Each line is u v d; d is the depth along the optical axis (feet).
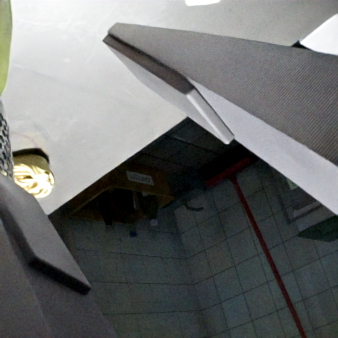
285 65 0.212
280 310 8.015
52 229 0.322
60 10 0.986
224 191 9.170
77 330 0.231
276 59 0.217
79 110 1.312
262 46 0.228
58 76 1.168
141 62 0.289
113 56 1.157
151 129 1.489
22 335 0.215
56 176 1.593
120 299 7.651
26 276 0.238
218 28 1.160
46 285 0.250
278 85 0.208
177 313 8.473
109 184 7.069
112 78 1.229
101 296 7.393
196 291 9.164
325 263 7.666
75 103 1.280
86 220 7.952
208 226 9.262
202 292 9.081
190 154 7.980
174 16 1.088
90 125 1.388
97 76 1.207
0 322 0.229
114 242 8.184
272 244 8.344
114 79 1.235
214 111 0.268
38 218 0.317
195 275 9.253
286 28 1.219
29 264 0.253
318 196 0.238
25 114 1.264
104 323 0.270
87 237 7.781
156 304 8.198
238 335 8.429
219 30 1.168
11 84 1.146
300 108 0.194
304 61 0.206
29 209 0.318
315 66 0.201
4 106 1.211
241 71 0.226
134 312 7.734
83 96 1.263
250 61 0.227
